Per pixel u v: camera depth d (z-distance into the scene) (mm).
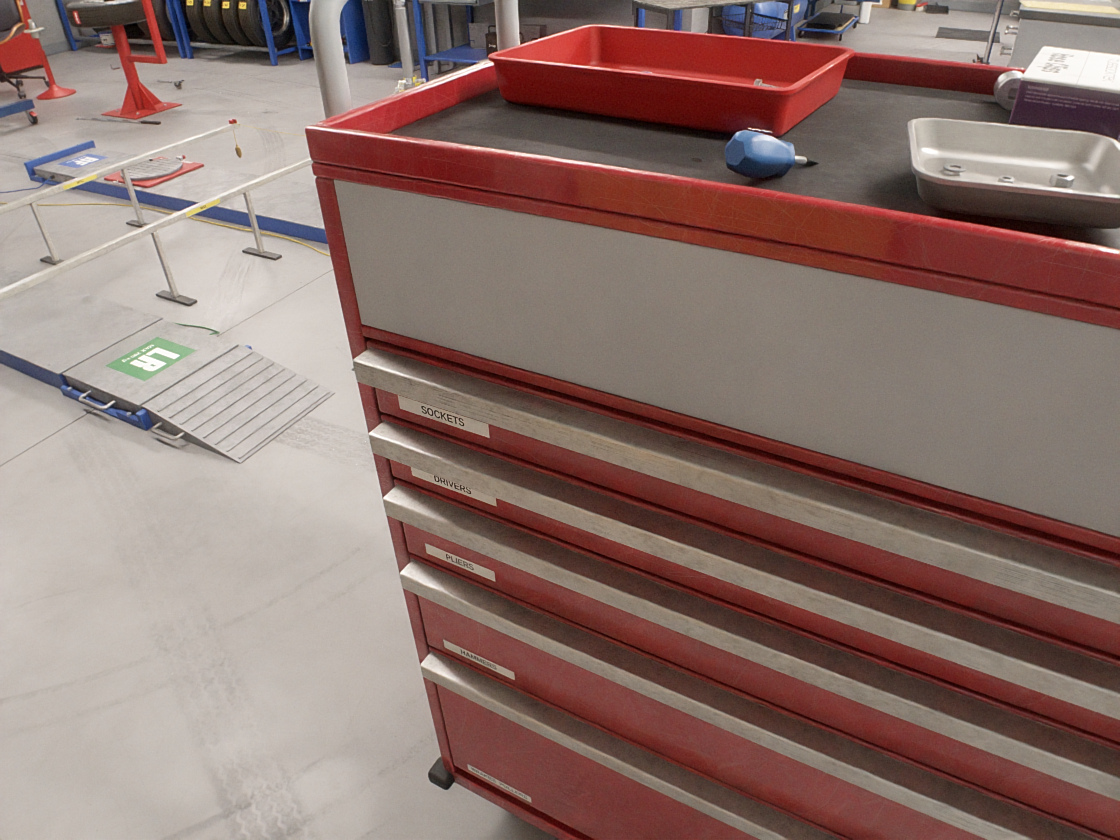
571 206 536
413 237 624
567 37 834
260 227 3417
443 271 628
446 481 772
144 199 3737
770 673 691
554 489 678
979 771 629
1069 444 453
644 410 601
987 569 493
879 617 559
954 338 455
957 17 7836
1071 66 606
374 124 672
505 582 819
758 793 803
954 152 572
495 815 1282
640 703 818
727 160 543
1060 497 474
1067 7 2615
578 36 851
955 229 421
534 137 662
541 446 677
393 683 1499
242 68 6411
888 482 528
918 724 598
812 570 593
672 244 514
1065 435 452
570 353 609
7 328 2588
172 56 7044
